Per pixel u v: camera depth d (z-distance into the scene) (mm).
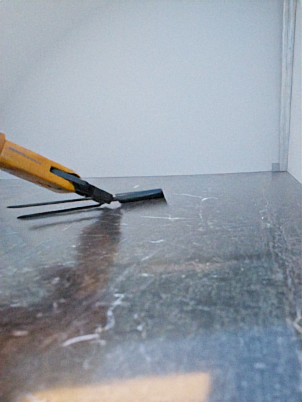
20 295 222
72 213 464
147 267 257
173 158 875
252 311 183
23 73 702
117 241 328
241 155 881
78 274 251
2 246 327
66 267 266
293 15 622
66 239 342
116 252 296
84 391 134
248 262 256
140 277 239
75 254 295
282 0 628
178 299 202
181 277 234
